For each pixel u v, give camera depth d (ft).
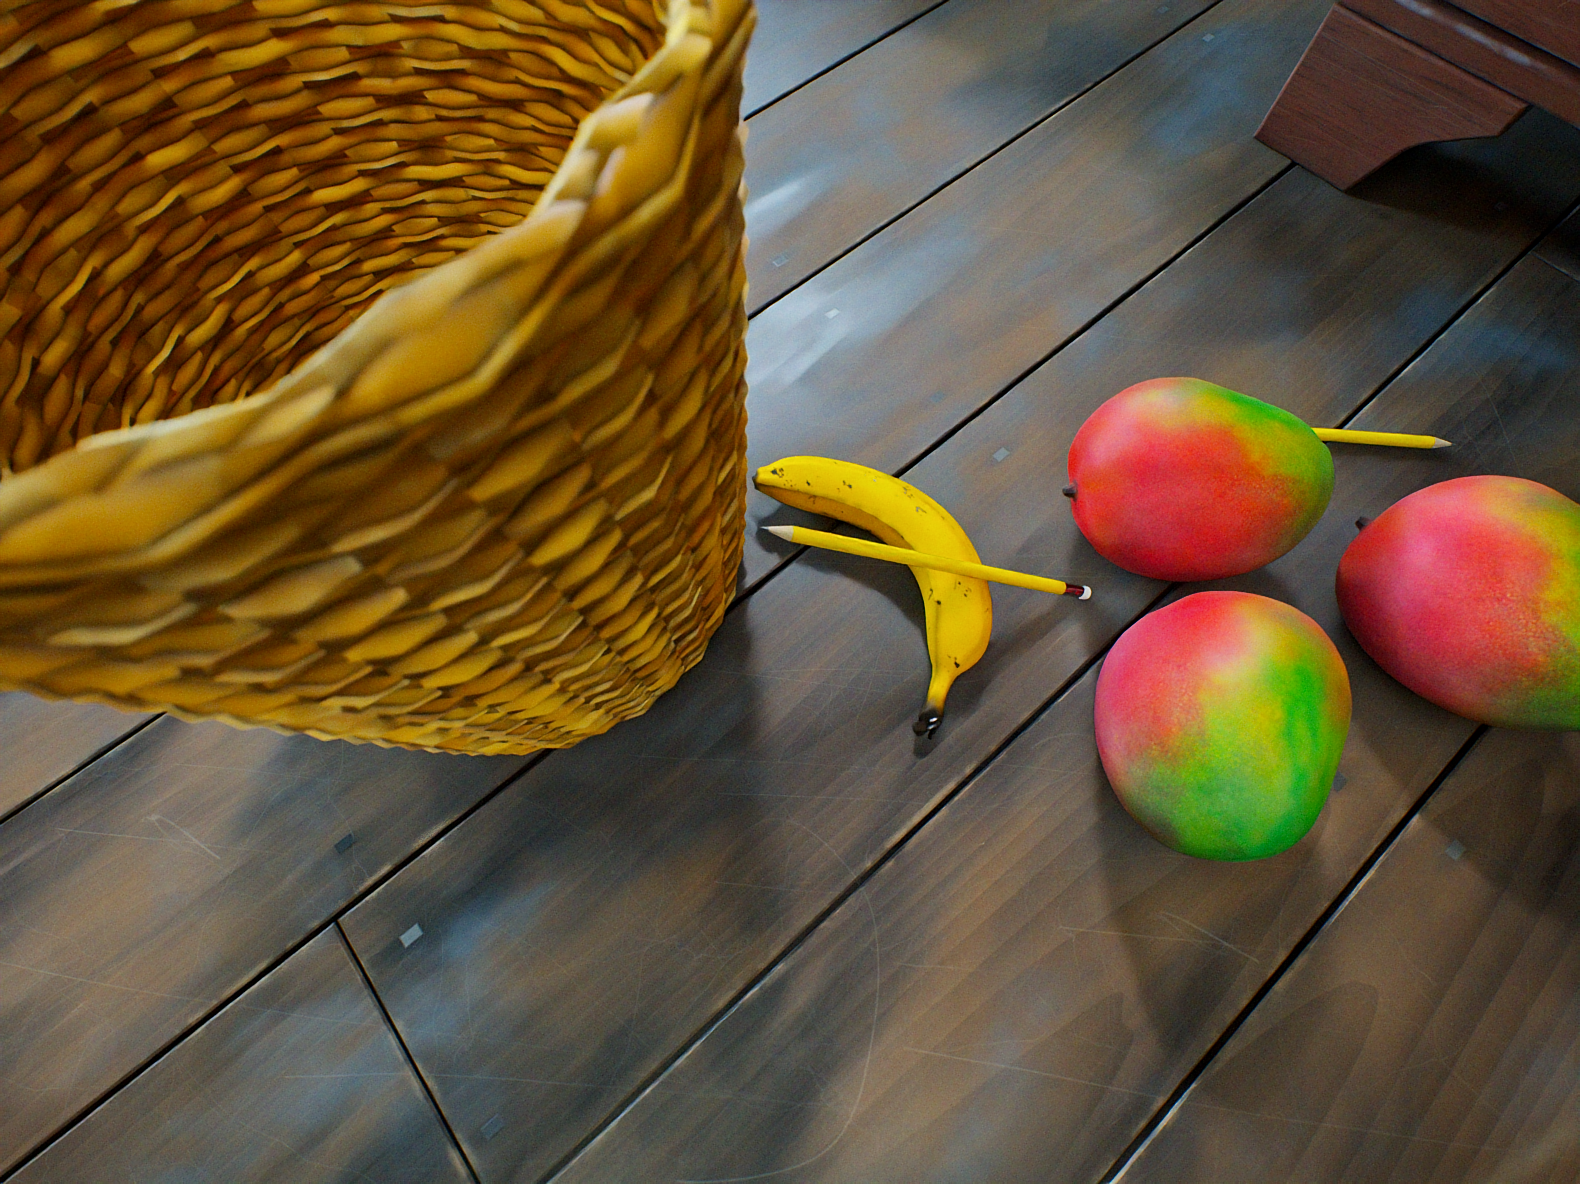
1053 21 1.945
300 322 1.119
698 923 1.130
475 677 0.665
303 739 1.254
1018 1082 1.042
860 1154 1.014
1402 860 1.142
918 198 1.709
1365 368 1.497
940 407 1.484
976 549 1.361
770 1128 1.028
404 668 0.596
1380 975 1.083
